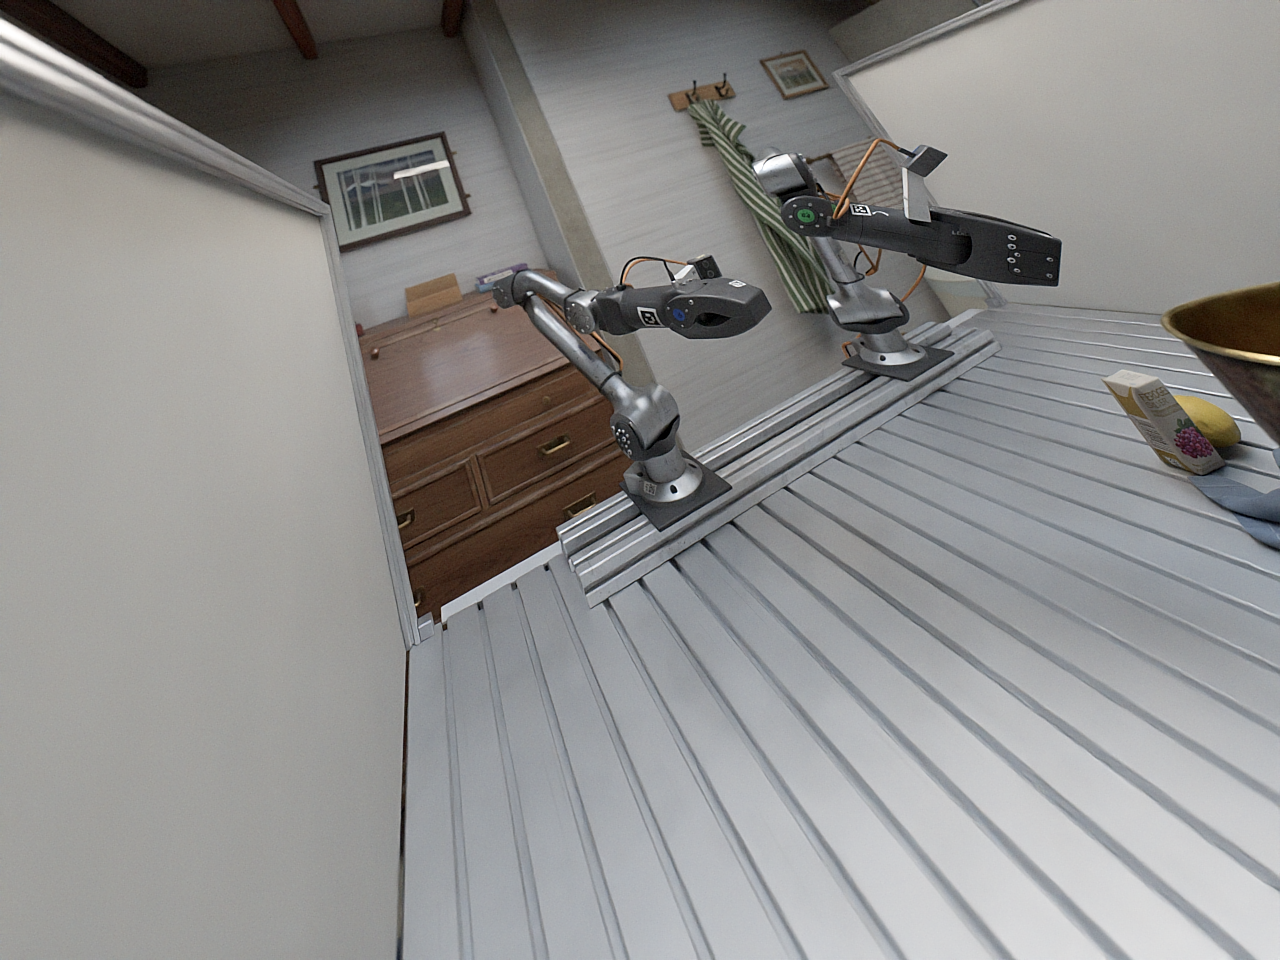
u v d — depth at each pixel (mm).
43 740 141
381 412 1197
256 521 304
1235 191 686
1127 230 800
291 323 489
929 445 659
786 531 589
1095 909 266
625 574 585
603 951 306
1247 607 379
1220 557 420
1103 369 700
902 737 366
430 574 1052
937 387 775
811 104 2094
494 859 367
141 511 206
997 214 971
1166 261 768
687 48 2090
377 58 2121
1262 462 488
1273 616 367
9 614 141
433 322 1415
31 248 185
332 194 1804
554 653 523
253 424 337
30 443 162
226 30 1791
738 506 642
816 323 1635
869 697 395
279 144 1858
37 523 157
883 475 630
